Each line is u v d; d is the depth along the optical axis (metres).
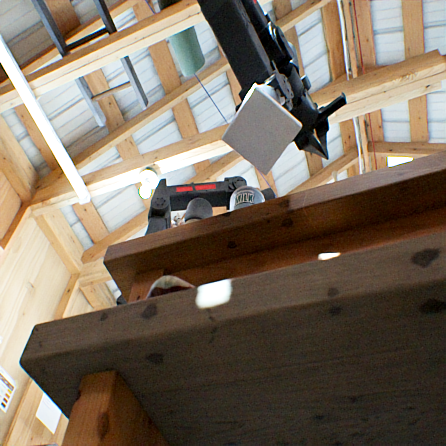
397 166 0.611
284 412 0.376
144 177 2.591
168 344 0.340
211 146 2.483
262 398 0.368
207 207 1.020
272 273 0.328
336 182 0.640
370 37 3.403
